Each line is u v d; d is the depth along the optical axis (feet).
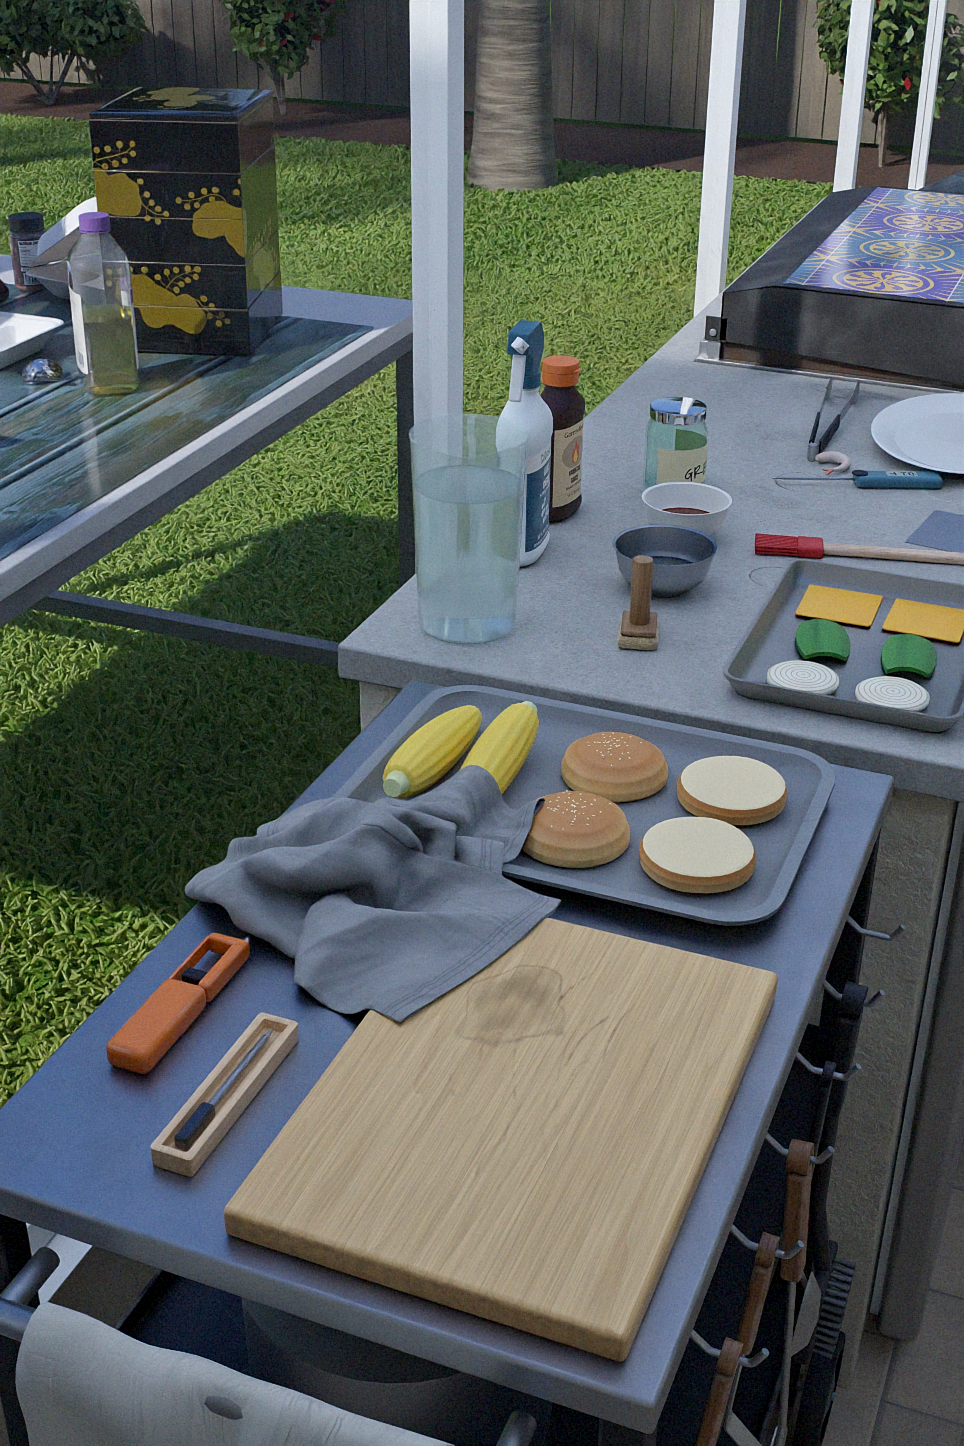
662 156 29.168
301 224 24.388
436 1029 4.028
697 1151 3.674
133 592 13.270
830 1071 4.357
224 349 8.734
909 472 7.397
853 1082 6.071
